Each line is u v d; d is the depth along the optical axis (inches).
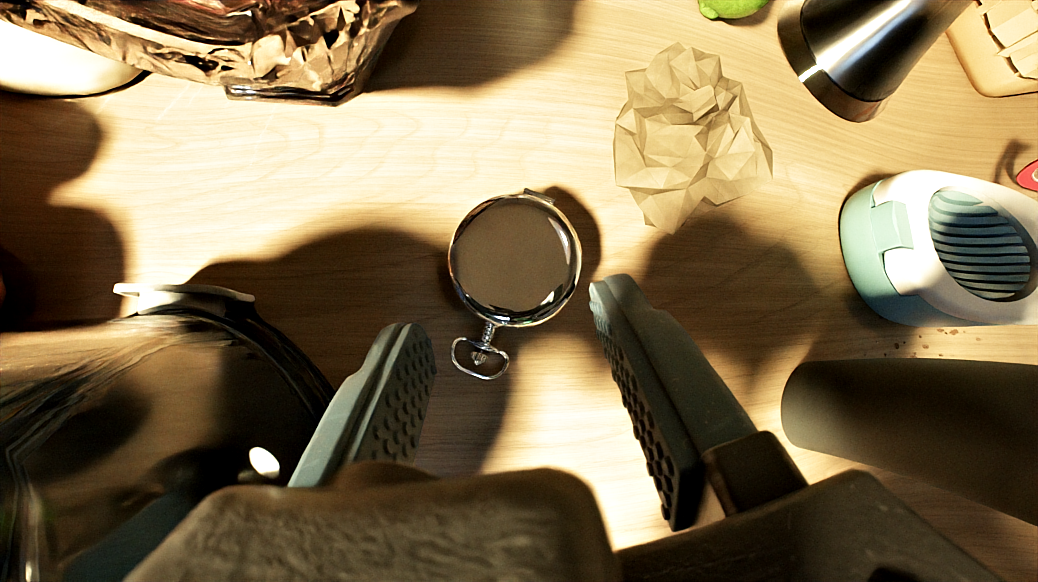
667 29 6.72
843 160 6.96
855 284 6.00
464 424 4.64
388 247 4.93
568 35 6.20
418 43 5.68
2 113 4.37
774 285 5.82
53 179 4.27
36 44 4.21
